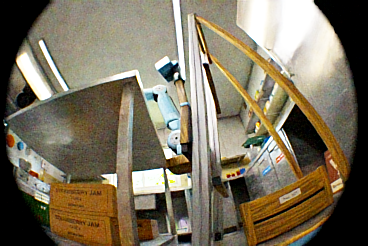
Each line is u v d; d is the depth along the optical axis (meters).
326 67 0.546
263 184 1.668
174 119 0.932
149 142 1.069
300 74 0.800
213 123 1.040
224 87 3.056
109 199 0.473
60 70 2.055
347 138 0.450
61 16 1.356
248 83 3.003
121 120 0.534
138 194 2.289
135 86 0.686
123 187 0.396
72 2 1.264
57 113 0.705
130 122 0.544
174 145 0.821
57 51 1.769
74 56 1.957
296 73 0.840
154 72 2.555
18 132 0.733
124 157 0.451
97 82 0.642
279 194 0.396
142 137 1.010
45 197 1.600
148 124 0.914
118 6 1.560
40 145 0.911
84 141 0.953
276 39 0.944
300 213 0.327
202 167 0.475
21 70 1.293
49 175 2.533
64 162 1.173
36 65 1.668
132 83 0.655
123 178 0.411
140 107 0.796
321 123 0.395
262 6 0.932
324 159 0.978
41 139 0.855
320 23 0.459
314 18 0.486
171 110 0.977
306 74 0.740
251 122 2.766
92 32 1.754
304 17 0.563
